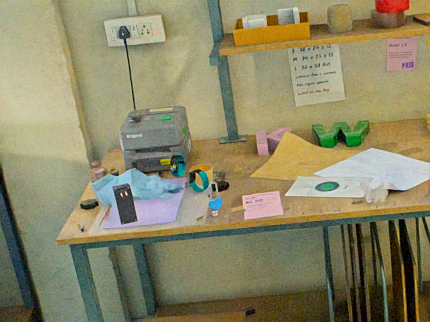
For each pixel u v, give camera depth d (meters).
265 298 3.215
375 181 2.472
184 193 2.543
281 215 2.331
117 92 2.911
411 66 2.882
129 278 3.224
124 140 2.667
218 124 2.965
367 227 3.145
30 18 2.720
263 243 3.167
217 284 3.240
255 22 2.611
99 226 2.386
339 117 2.960
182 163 2.682
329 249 3.062
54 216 3.021
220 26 2.761
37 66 2.787
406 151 2.673
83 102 2.924
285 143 2.750
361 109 2.948
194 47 2.847
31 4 2.701
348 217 2.318
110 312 3.195
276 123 2.966
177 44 2.842
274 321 3.060
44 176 2.954
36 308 3.226
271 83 2.904
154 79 2.893
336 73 2.890
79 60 2.861
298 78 2.896
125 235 2.332
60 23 2.765
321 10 2.800
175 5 2.787
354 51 2.860
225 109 2.882
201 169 2.628
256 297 3.228
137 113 2.711
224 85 2.845
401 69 2.887
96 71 2.878
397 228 3.148
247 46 2.607
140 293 3.253
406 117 2.963
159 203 2.479
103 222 2.408
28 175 2.952
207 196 2.503
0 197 3.009
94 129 2.967
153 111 2.780
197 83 2.901
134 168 2.698
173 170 2.635
